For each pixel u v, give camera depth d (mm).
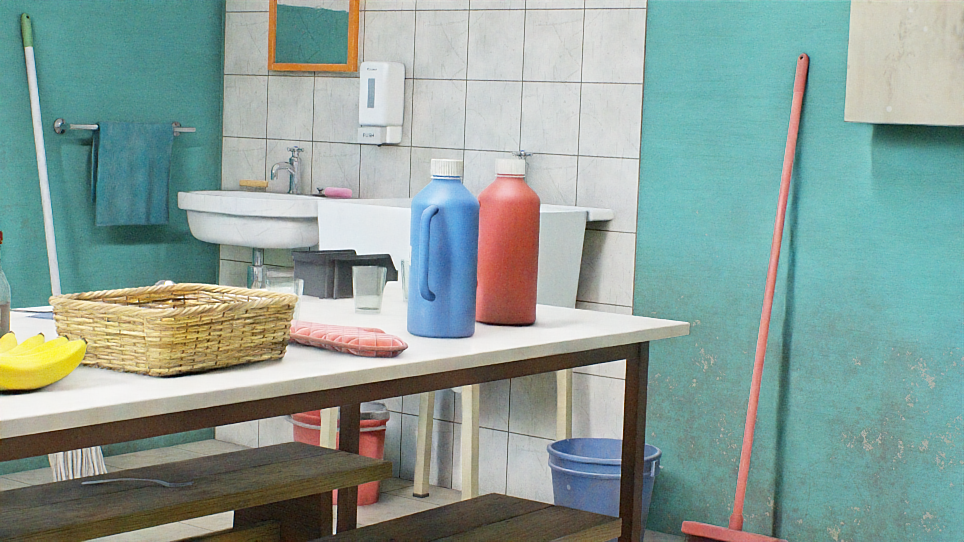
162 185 5253
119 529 2727
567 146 4703
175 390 2071
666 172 4522
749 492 4417
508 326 2834
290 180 5227
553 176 4737
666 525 4576
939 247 4071
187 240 5473
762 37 4330
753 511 4412
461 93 4920
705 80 4436
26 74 4924
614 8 4588
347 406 3392
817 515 4301
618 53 4587
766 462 4382
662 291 4547
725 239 4423
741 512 4174
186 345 2260
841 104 4207
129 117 5240
